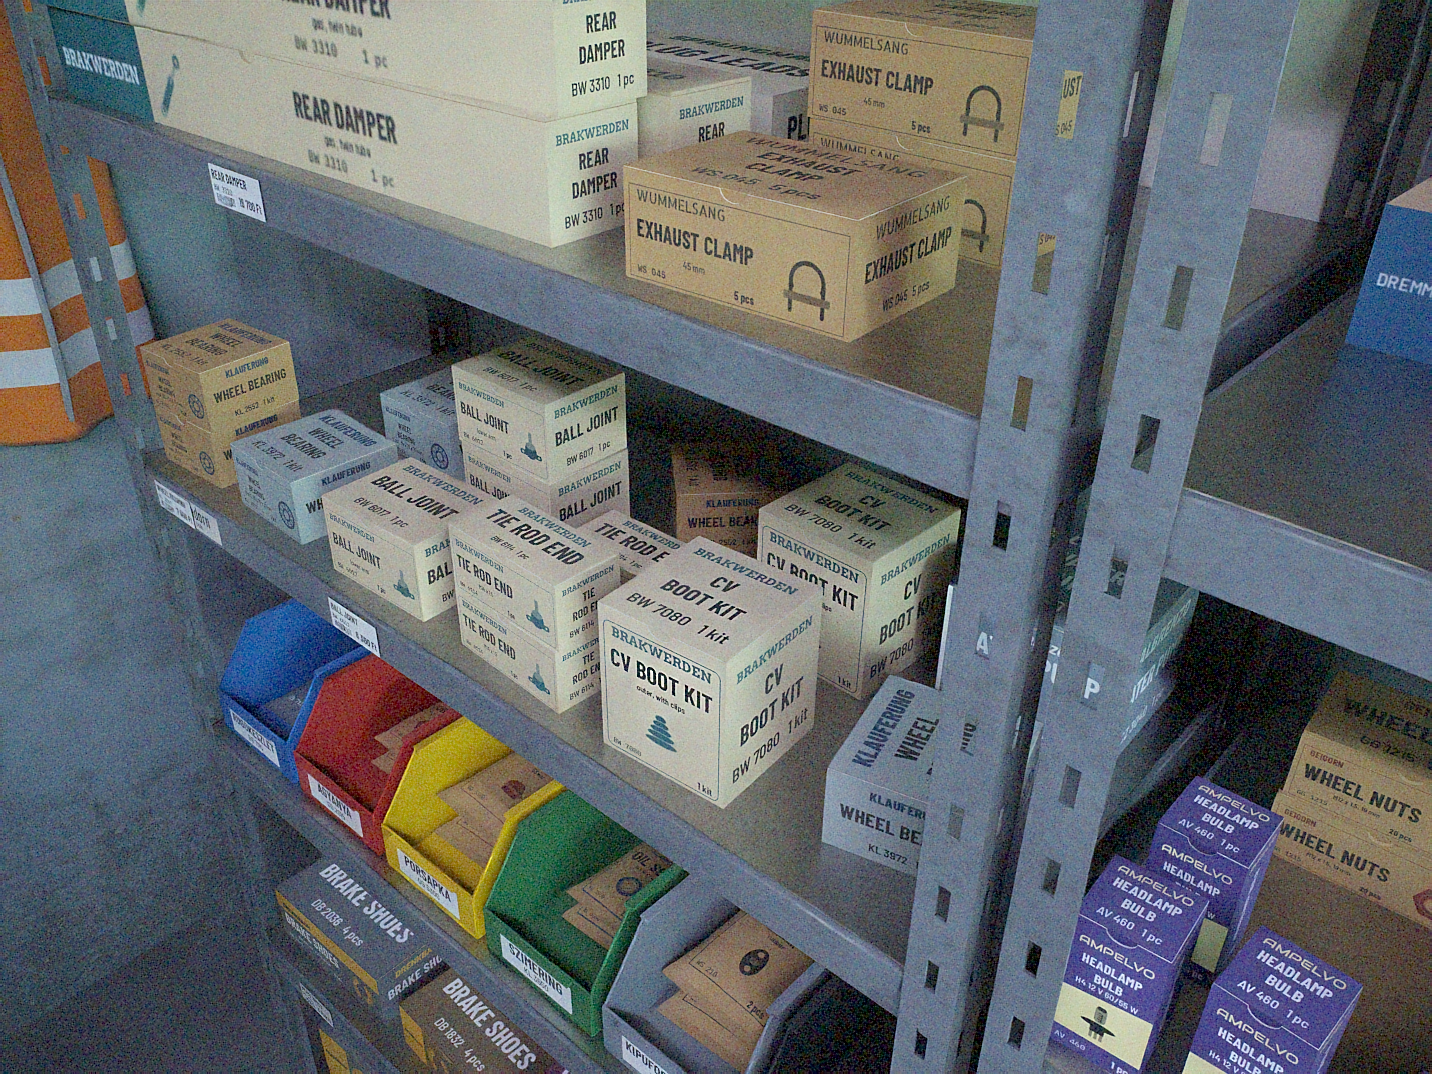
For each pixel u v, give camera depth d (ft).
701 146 2.266
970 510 1.811
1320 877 2.594
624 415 3.658
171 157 3.105
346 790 4.456
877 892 2.544
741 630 2.630
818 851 2.641
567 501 3.596
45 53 3.521
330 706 4.419
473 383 3.579
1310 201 2.628
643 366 2.193
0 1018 6.590
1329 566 1.486
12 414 5.178
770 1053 3.271
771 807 2.753
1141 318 1.517
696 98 2.524
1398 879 2.482
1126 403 1.575
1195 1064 2.057
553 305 2.299
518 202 2.406
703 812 2.737
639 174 2.139
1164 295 1.486
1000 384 1.692
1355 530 1.503
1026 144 1.530
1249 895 2.306
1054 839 1.952
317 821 4.342
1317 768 2.496
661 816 2.739
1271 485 1.599
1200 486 1.594
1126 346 1.544
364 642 3.434
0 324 5.018
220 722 4.791
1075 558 2.988
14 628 5.872
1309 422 1.762
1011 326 1.645
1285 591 1.536
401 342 5.304
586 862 4.101
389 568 3.356
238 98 2.931
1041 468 1.700
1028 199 1.557
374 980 4.867
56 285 5.113
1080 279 1.551
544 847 3.890
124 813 6.711
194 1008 6.829
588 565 2.898
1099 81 1.439
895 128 2.358
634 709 2.802
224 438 3.915
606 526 3.424
